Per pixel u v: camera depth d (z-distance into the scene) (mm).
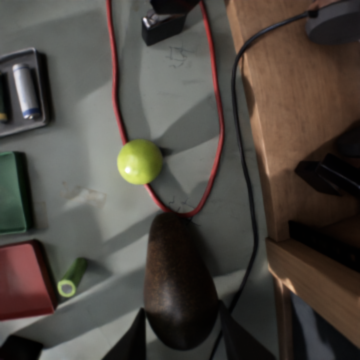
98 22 218
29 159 212
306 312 204
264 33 206
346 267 159
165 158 233
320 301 164
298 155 233
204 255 241
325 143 238
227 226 244
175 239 201
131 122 226
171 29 213
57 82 214
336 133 240
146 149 192
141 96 227
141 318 182
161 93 230
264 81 225
